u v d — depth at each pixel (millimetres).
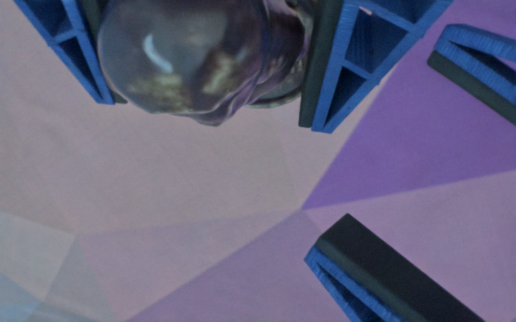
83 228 255
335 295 62
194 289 268
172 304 277
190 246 252
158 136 220
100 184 238
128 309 285
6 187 247
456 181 216
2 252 275
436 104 199
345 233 64
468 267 241
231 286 264
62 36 53
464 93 195
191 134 218
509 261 237
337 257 60
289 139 214
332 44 51
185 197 236
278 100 83
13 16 196
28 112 221
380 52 52
